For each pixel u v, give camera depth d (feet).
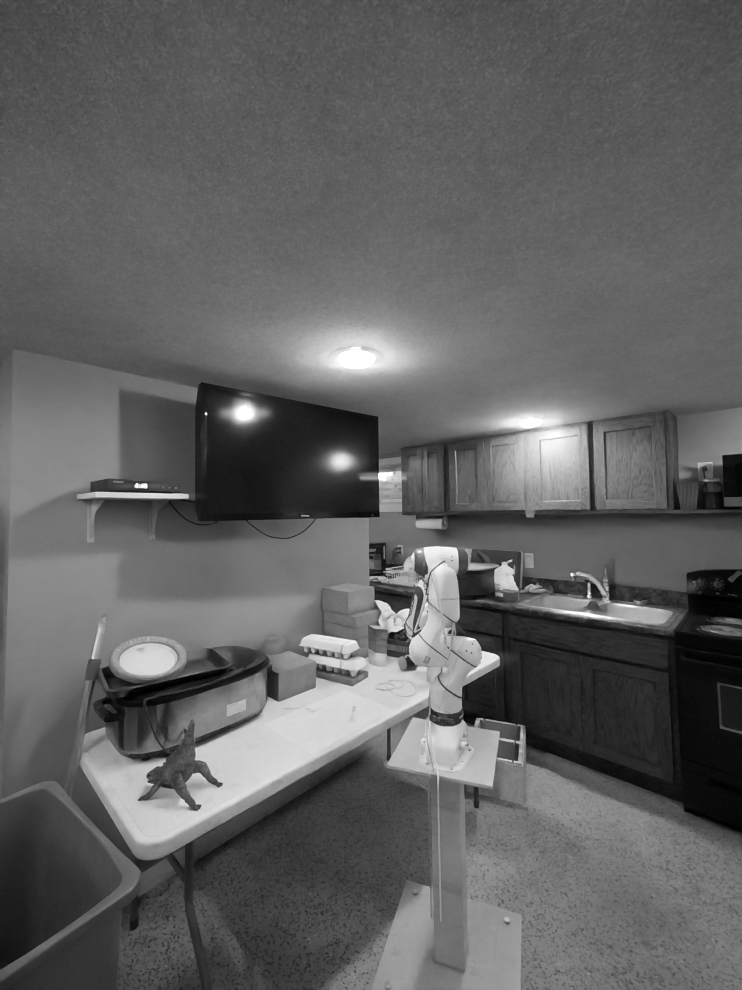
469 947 4.920
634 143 2.289
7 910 3.259
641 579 9.308
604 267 3.437
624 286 3.734
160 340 4.748
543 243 3.115
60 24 1.716
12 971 2.069
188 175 2.457
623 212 2.810
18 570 4.902
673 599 8.855
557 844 6.446
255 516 6.024
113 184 2.521
